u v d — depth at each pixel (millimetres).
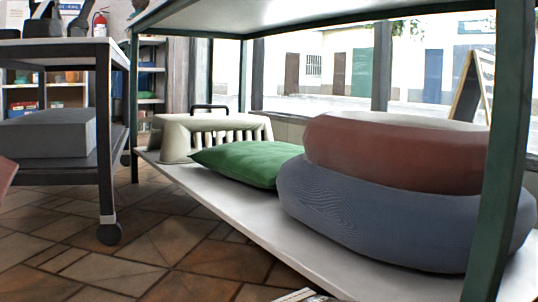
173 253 966
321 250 643
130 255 933
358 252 596
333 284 526
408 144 553
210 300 752
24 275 764
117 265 872
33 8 995
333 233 639
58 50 844
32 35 958
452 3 852
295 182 732
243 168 1002
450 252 498
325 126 707
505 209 299
